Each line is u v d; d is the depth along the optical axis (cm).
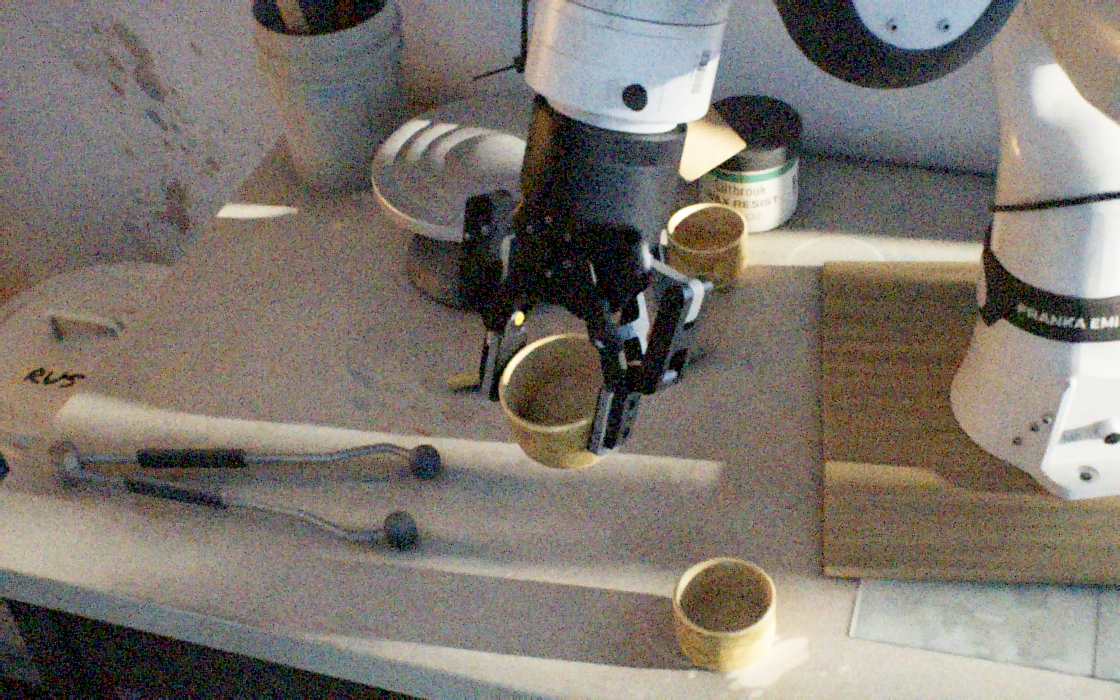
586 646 106.7
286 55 137.4
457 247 134.8
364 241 141.1
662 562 111.5
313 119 141.3
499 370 86.8
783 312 129.6
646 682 104.2
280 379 128.7
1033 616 105.5
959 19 66.4
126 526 118.2
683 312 78.7
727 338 127.9
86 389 129.7
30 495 121.4
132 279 171.7
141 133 172.5
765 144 132.6
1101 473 111.5
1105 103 89.7
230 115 166.6
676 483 116.8
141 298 168.9
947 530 110.1
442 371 127.8
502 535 114.5
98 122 173.5
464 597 110.6
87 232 185.3
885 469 114.7
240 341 132.5
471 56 151.8
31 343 165.0
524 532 114.6
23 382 160.5
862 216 137.9
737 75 143.6
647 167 77.6
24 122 177.3
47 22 166.8
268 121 165.4
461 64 152.8
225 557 115.2
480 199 84.5
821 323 128.3
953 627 105.3
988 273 109.4
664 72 74.9
